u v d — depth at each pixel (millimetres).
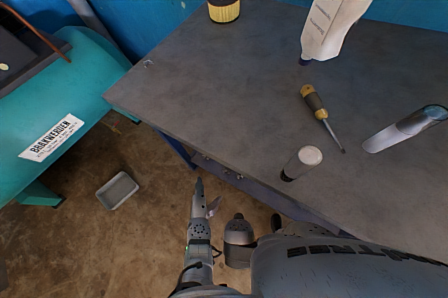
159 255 1140
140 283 1091
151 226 1215
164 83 534
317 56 421
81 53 1032
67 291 1116
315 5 376
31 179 1117
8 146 930
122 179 1369
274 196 1037
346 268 145
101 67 1090
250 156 416
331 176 380
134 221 1239
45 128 1003
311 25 403
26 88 939
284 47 545
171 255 1134
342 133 416
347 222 344
